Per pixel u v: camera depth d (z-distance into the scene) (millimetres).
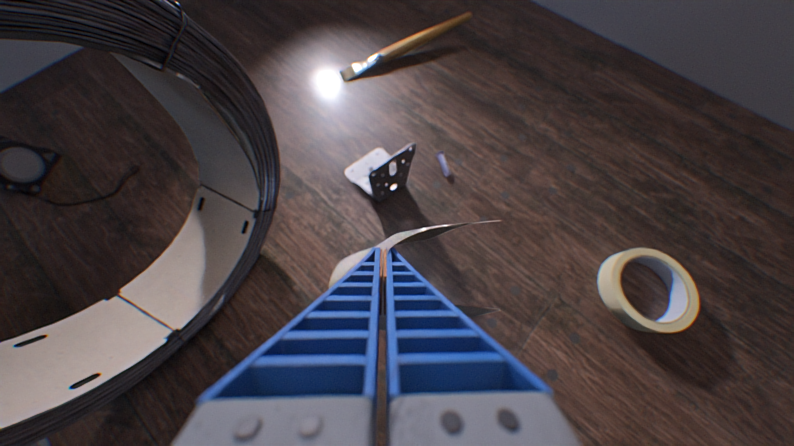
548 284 352
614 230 377
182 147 426
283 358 69
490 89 467
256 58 493
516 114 448
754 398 307
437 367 70
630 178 406
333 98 460
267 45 505
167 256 323
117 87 470
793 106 417
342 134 435
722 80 448
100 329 263
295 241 372
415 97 461
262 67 486
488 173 409
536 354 323
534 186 402
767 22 379
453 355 71
